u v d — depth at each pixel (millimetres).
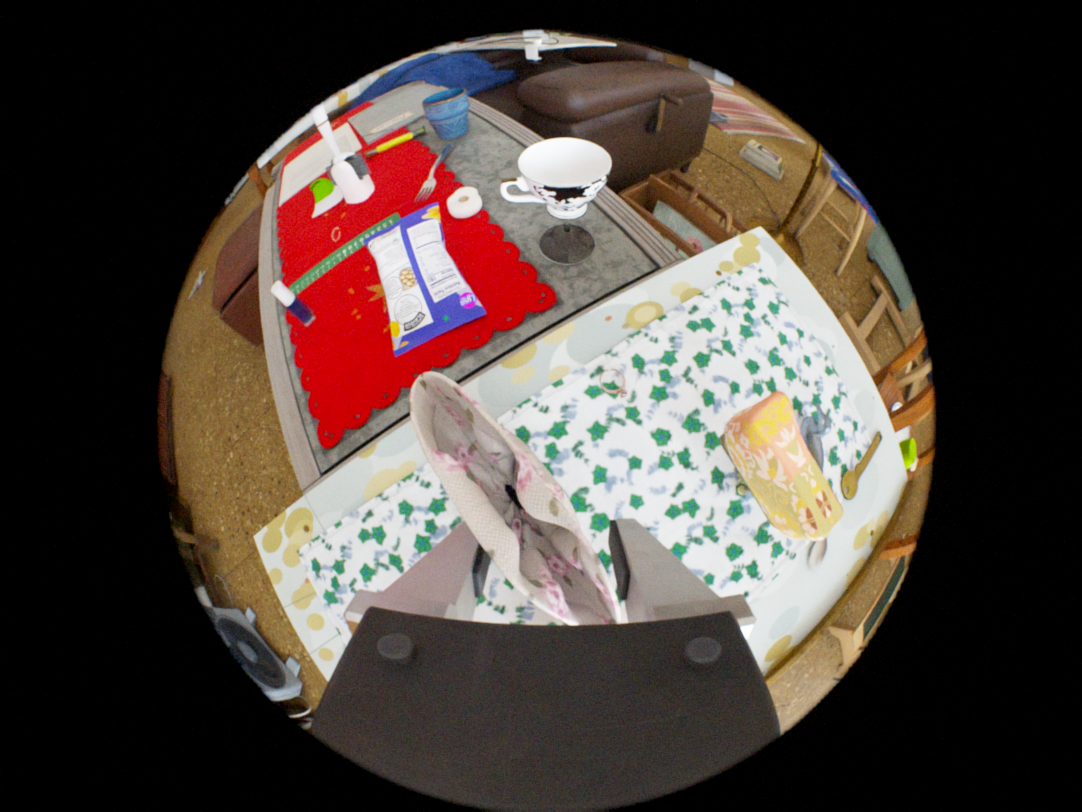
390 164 513
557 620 253
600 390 294
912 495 852
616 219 448
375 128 559
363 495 282
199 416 1084
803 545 253
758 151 1187
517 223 451
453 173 487
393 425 397
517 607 256
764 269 320
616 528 124
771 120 1525
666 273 320
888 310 1036
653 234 439
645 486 274
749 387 289
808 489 170
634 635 54
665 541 263
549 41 586
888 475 259
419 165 502
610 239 438
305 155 587
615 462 280
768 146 1358
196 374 1145
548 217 452
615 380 295
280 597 259
